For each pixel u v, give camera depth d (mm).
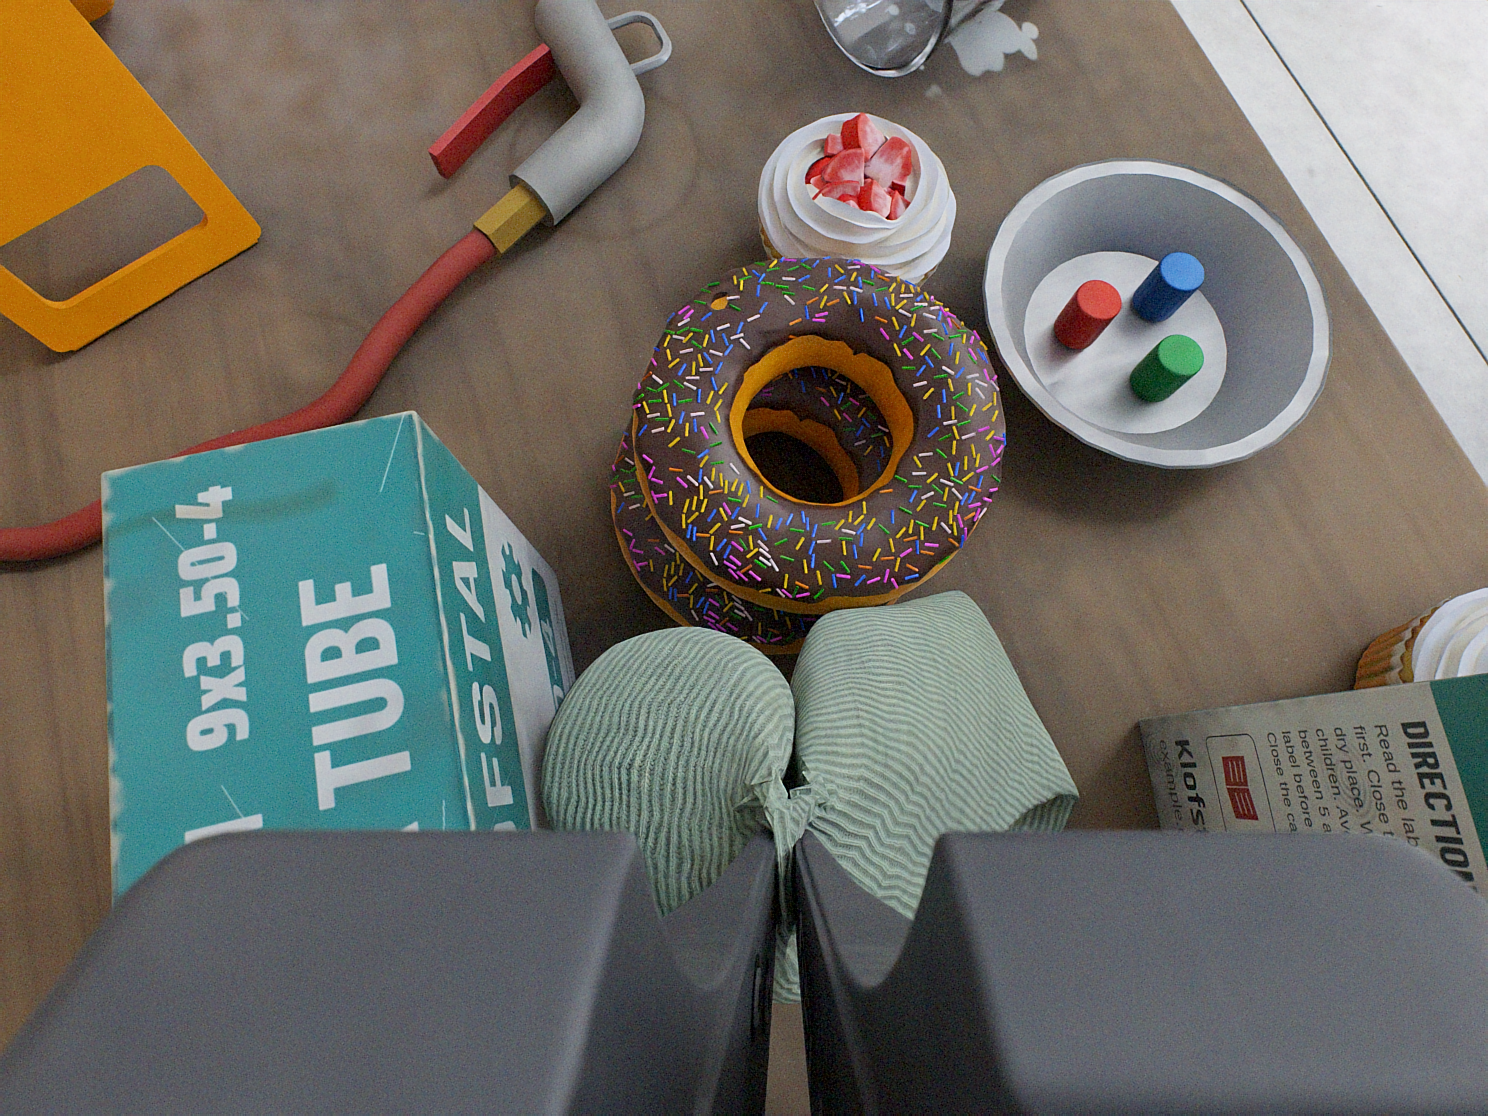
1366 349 299
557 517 271
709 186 310
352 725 130
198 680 131
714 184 310
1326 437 289
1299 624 269
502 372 285
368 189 304
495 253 286
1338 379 296
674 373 216
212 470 141
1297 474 285
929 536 211
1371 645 266
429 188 305
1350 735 171
